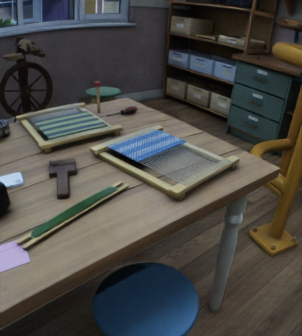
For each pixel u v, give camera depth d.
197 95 3.476
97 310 0.774
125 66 3.276
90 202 0.652
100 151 0.837
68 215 0.607
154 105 3.599
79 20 2.651
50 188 0.702
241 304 1.438
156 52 3.473
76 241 0.575
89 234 0.596
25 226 0.586
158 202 0.713
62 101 2.943
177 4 3.181
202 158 0.925
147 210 0.683
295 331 1.353
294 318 1.410
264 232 1.840
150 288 0.856
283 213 1.673
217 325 1.329
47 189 0.697
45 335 1.156
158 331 0.752
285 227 1.971
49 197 0.673
